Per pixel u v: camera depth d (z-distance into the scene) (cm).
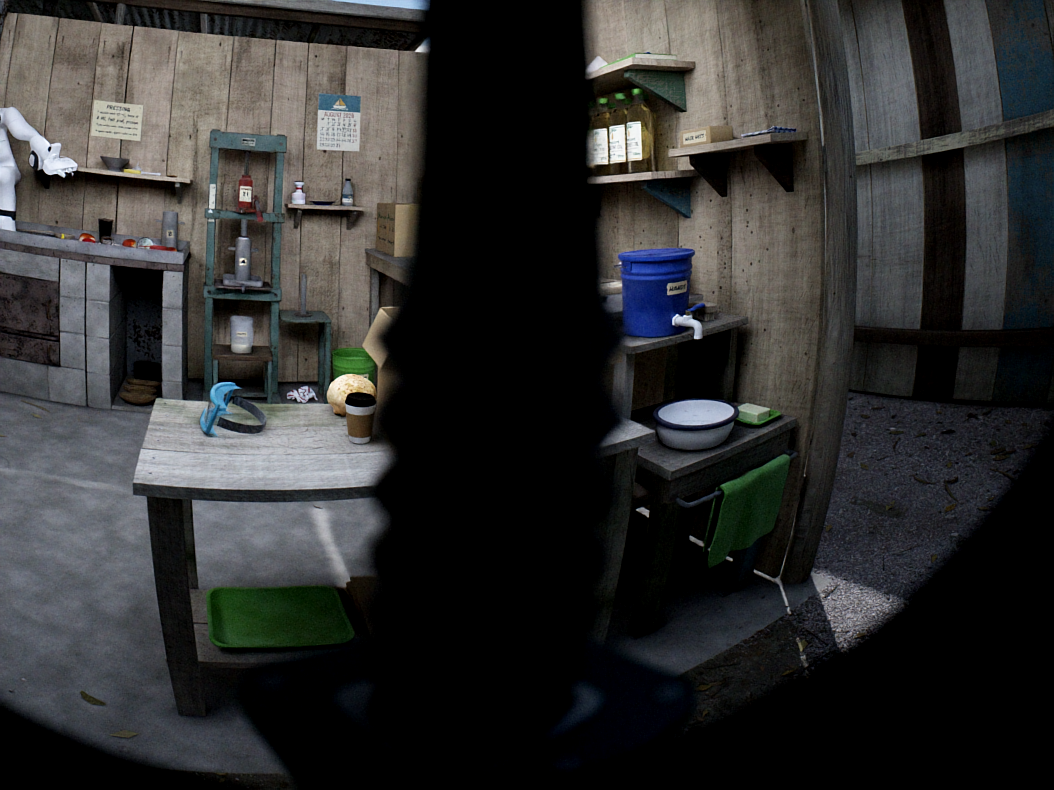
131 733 47.6
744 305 142.8
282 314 317.3
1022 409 107.7
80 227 326.0
